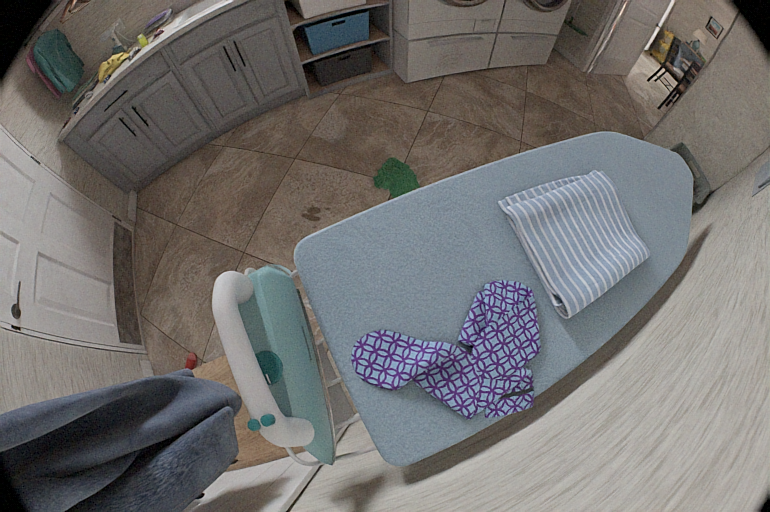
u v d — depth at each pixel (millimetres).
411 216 412
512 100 1630
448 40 1344
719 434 74
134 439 189
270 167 1481
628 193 430
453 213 413
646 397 204
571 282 362
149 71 790
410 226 408
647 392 210
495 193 423
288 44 1165
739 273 194
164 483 188
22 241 391
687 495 59
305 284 388
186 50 837
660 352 259
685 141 909
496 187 426
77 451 101
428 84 1660
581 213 400
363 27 1266
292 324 337
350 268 392
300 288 1289
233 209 1413
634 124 1655
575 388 359
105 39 527
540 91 1680
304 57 1339
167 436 249
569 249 384
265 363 296
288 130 1558
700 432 96
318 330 1237
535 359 354
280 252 1338
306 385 317
